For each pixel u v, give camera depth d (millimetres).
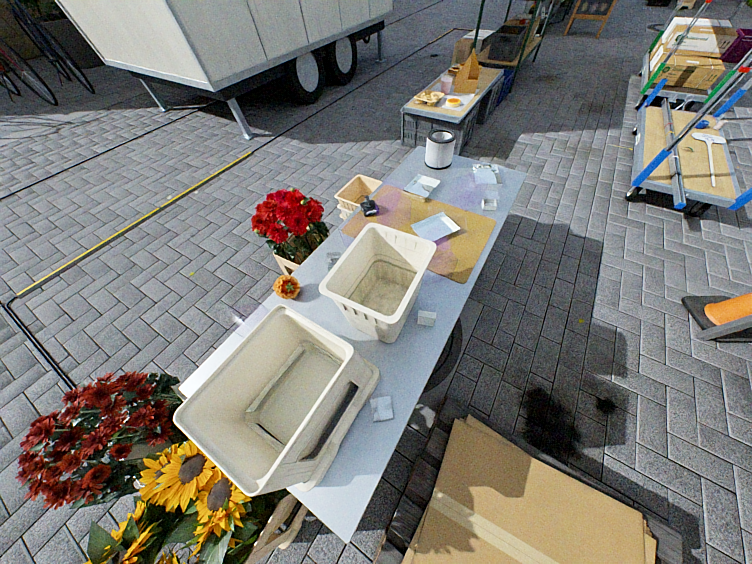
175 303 1416
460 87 2073
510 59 2744
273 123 2676
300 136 2483
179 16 1671
